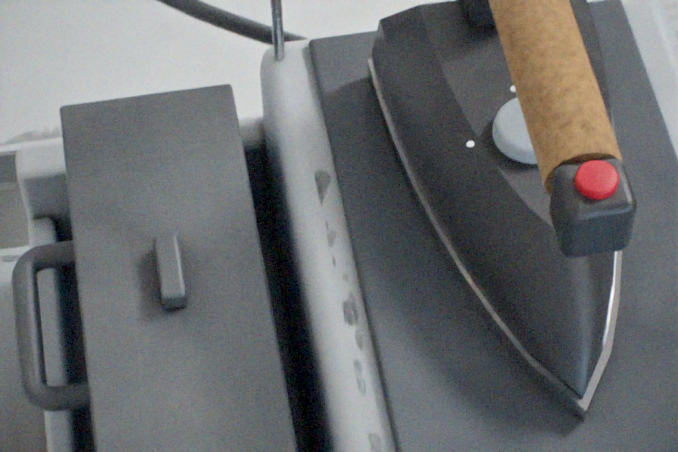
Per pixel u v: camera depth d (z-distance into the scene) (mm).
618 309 811
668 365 794
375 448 778
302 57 909
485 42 828
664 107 887
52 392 819
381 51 864
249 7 1158
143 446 780
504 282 783
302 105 891
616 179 684
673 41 915
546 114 710
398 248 832
